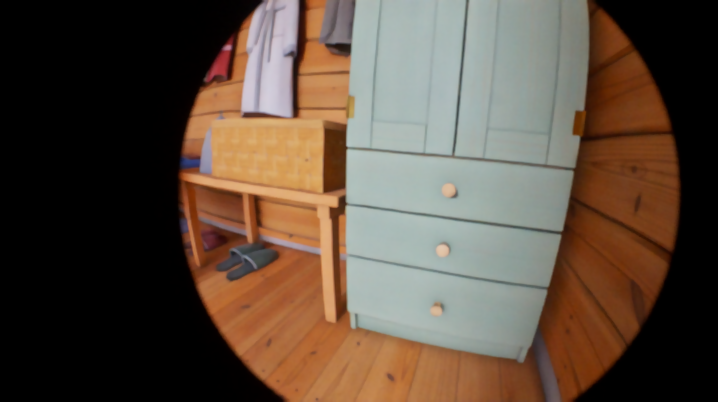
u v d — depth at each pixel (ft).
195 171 2.492
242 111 3.186
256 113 3.356
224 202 4.032
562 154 1.527
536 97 1.508
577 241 1.653
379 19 1.604
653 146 0.931
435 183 1.741
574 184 1.824
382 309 2.056
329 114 3.251
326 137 1.894
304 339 2.009
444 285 1.885
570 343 1.457
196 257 2.683
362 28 1.627
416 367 1.876
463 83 1.570
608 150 1.356
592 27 1.535
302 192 1.950
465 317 1.905
